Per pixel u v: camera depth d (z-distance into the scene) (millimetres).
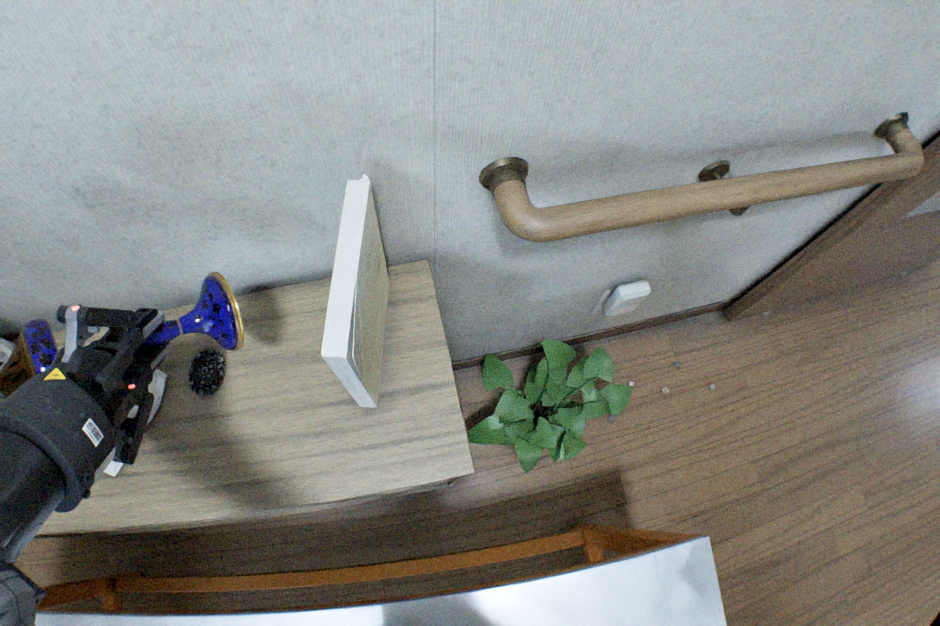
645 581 512
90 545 1019
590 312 1019
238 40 306
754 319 1254
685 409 1164
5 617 140
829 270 1019
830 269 1013
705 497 1080
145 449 535
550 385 963
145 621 486
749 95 463
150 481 521
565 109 441
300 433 547
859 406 1153
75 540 1021
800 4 355
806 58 420
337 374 419
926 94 508
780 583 990
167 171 401
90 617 483
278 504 516
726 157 569
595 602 505
